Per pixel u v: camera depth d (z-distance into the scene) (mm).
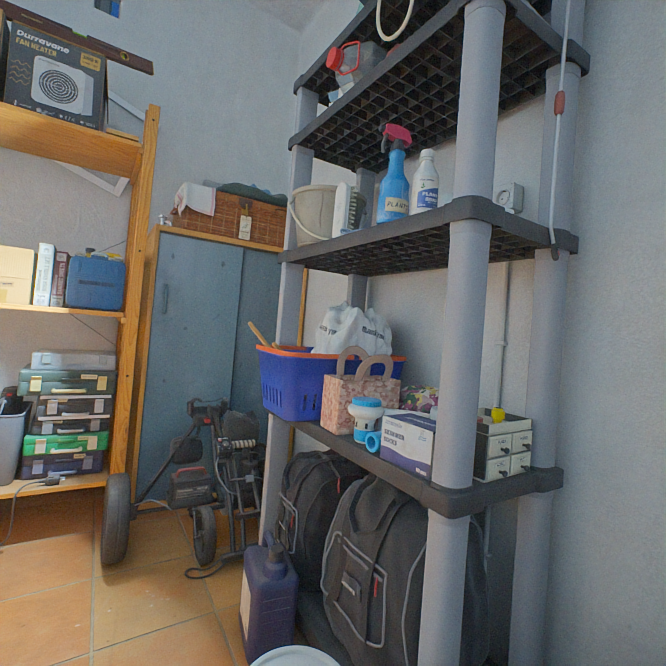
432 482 738
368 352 1288
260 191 2005
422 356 1371
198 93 2207
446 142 1359
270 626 1011
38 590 1214
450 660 707
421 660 724
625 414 834
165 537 1553
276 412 1203
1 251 1396
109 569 1334
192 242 1826
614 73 917
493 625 1049
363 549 949
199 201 1821
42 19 1515
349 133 1361
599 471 868
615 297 867
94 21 1936
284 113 2493
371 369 1253
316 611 1121
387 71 993
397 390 1133
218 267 1893
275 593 1016
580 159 964
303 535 1195
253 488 1594
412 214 860
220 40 2271
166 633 1087
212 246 1876
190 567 1380
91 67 1555
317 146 1446
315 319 2055
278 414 1189
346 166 1610
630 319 841
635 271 842
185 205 1756
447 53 919
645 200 837
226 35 2288
